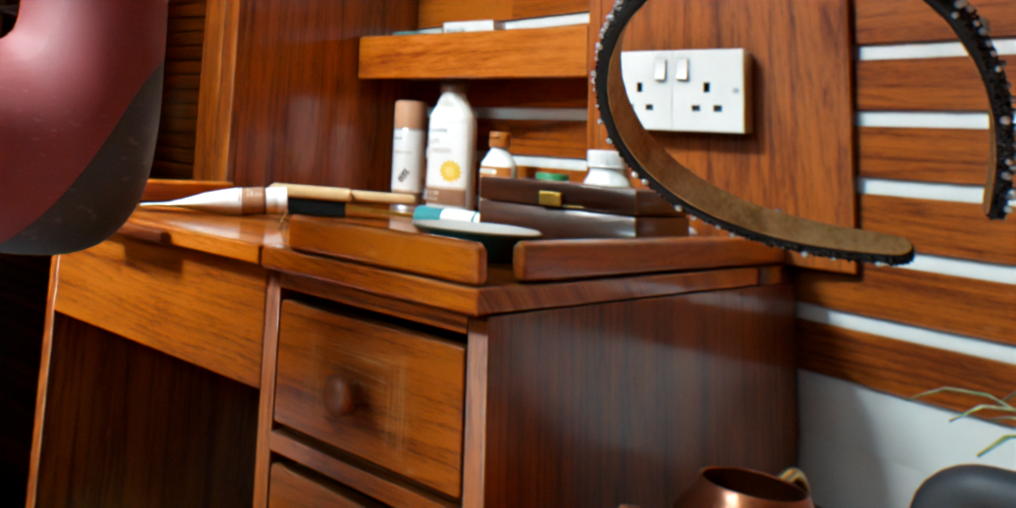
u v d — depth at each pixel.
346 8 1.387
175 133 1.317
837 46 0.905
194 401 1.112
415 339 0.626
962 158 0.812
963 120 0.820
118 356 1.047
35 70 0.586
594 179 0.980
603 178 0.974
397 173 1.343
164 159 1.341
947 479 0.475
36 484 0.971
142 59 0.622
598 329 0.673
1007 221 0.779
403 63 1.323
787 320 0.903
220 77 1.256
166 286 0.848
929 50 0.851
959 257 0.810
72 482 0.999
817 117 0.909
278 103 1.283
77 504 1.001
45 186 0.566
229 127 1.224
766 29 0.956
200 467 1.111
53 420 0.989
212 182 1.164
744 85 0.941
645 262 0.726
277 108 1.281
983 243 0.791
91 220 0.590
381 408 0.639
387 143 1.429
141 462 1.058
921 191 0.842
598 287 0.677
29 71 0.585
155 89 0.633
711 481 0.637
